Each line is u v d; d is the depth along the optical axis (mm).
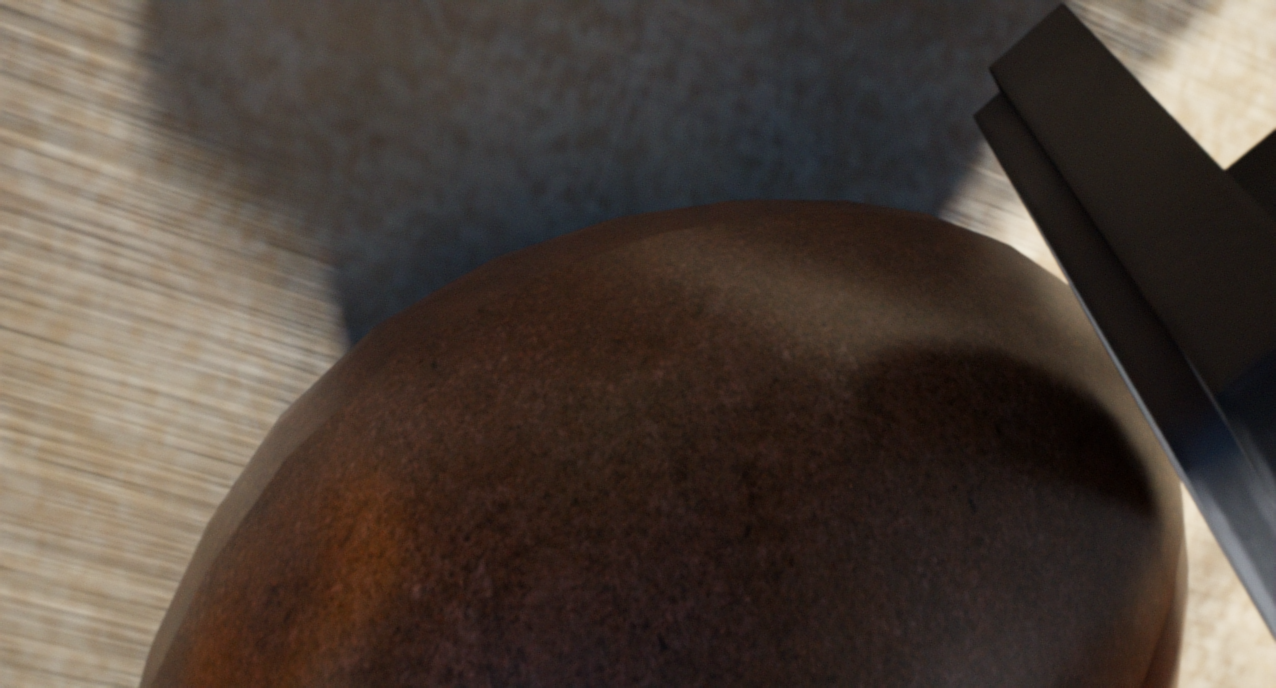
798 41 123
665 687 75
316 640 79
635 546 77
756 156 125
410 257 121
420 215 120
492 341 87
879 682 77
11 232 113
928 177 129
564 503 78
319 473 85
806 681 76
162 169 114
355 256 120
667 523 78
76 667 123
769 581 77
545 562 77
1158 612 91
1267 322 51
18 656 122
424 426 83
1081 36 78
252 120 115
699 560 77
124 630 124
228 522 91
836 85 125
